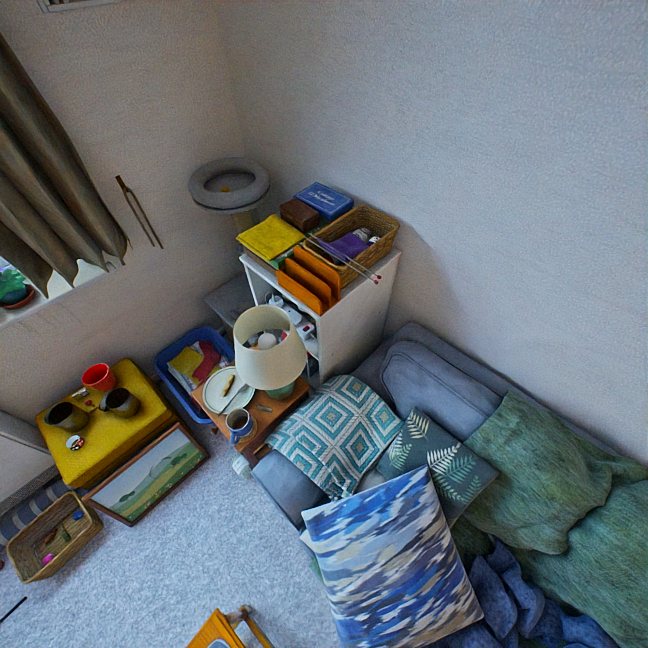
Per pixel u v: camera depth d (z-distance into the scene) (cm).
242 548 144.7
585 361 93.1
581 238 75.8
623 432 98.0
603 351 87.8
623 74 57.1
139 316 162.4
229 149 147.9
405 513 89.3
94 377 148.4
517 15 62.1
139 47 106.8
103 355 160.1
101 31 98.7
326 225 112.6
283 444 110.5
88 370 145.6
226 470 164.5
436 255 108.7
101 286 140.5
